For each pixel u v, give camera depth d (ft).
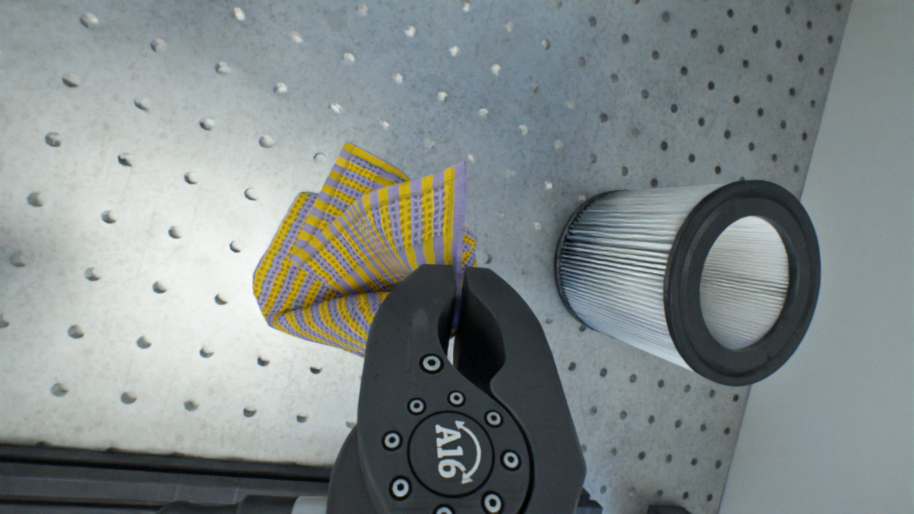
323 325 1.024
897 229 1.658
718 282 1.563
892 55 1.826
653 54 1.711
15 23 1.043
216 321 1.240
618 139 1.657
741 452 1.975
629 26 1.634
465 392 0.396
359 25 1.308
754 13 1.841
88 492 1.055
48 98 1.075
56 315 1.114
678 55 1.722
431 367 0.416
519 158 1.522
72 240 1.113
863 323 1.680
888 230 1.683
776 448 1.847
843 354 1.714
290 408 1.327
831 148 1.955
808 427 1.759
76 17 1.081
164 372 1.206
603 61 1.607
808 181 2.011
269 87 1.239
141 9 1.124
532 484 0.336
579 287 1.466
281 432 1.323
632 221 1.291
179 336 1.211
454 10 1.403
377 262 1.107
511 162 1.513
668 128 1.734
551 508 0.314
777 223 1.177
